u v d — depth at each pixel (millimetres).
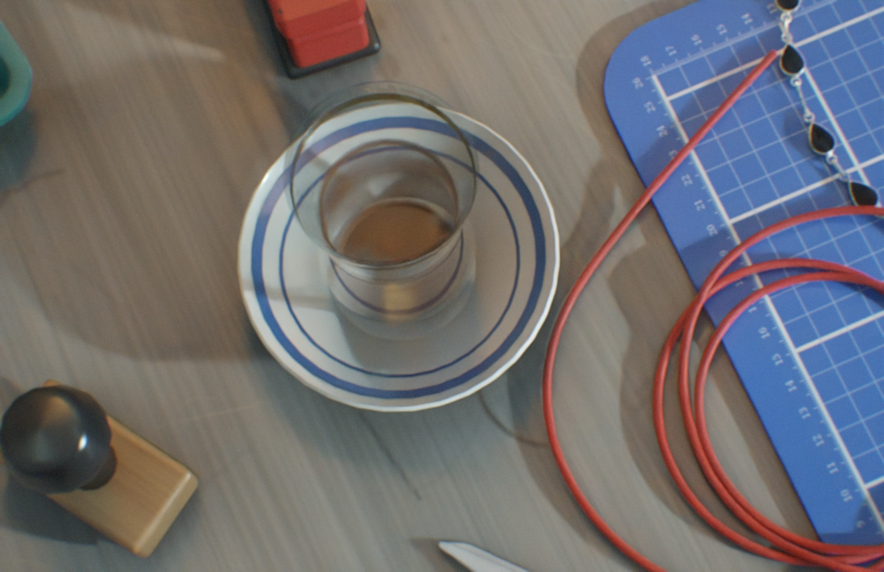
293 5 535
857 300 541
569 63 573
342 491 532
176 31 583
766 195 553
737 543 520
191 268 556
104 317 553
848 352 536
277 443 538
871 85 563
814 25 571
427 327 543
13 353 550
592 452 533
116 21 585
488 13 580
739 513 522
